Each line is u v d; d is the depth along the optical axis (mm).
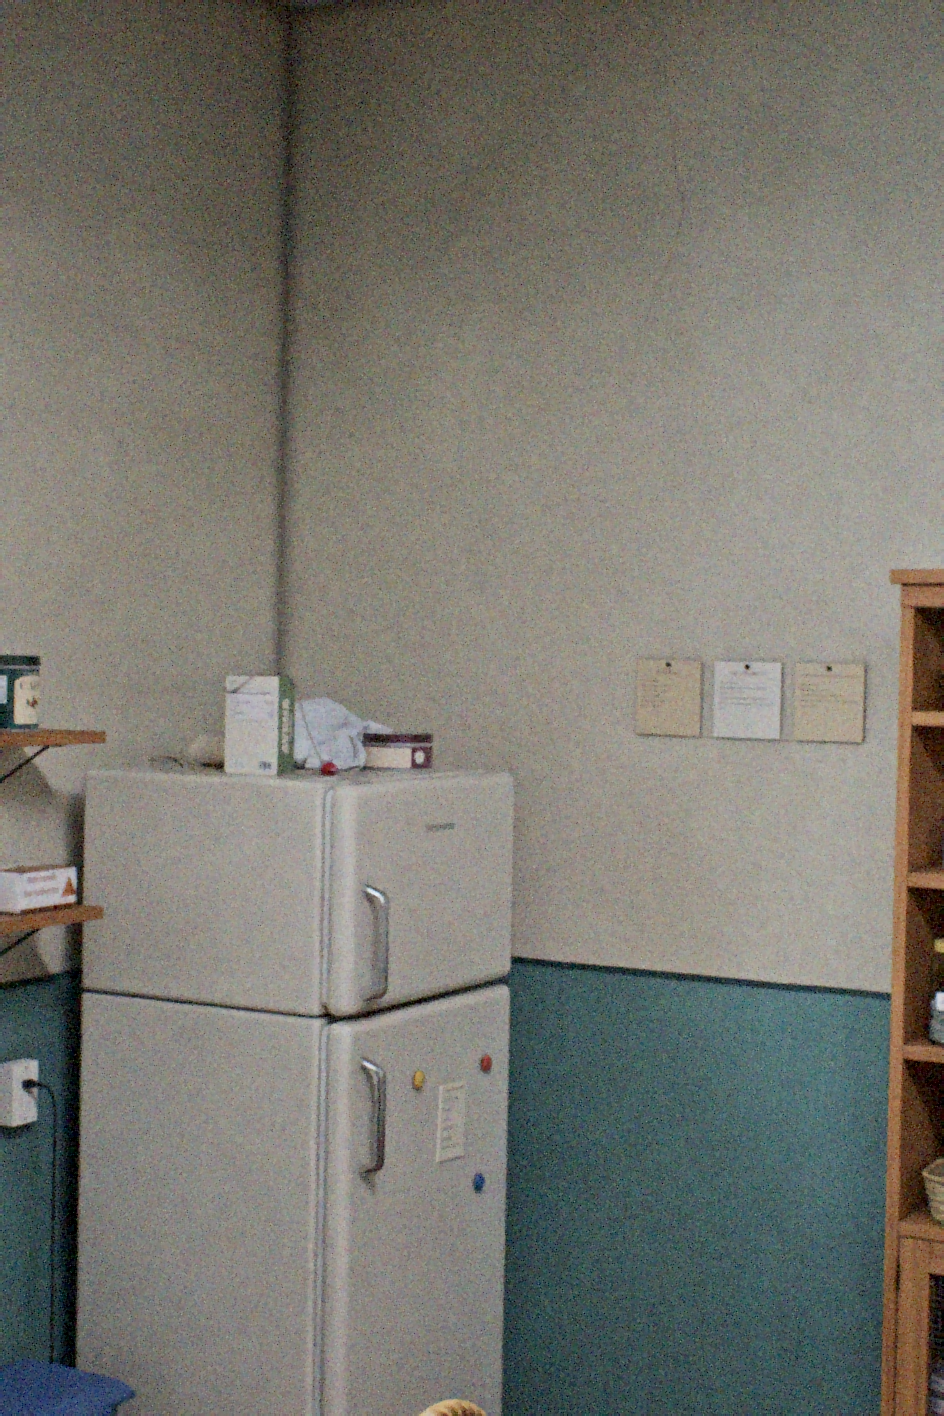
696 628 4436
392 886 4032
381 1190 4032
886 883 4251
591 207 4535
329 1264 3941
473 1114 4325
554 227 4577
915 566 4214
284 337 4907
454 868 4229
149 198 4474
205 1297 4075
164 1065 4113
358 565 4822
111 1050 4173
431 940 4161
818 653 4311
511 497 4636
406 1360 4129
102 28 4329
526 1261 4645
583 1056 4573
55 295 4232
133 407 4450
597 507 4539
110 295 4375
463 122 4679
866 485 4258
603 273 4524
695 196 4423
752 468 4372
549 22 4576
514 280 4625
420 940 4126
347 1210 3937
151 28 4462
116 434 4405
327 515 4859
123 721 4453
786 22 4324
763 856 4373
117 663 4431
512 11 4618
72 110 4258
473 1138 4328
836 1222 4310
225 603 4744
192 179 4596
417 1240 4151
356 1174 3955
